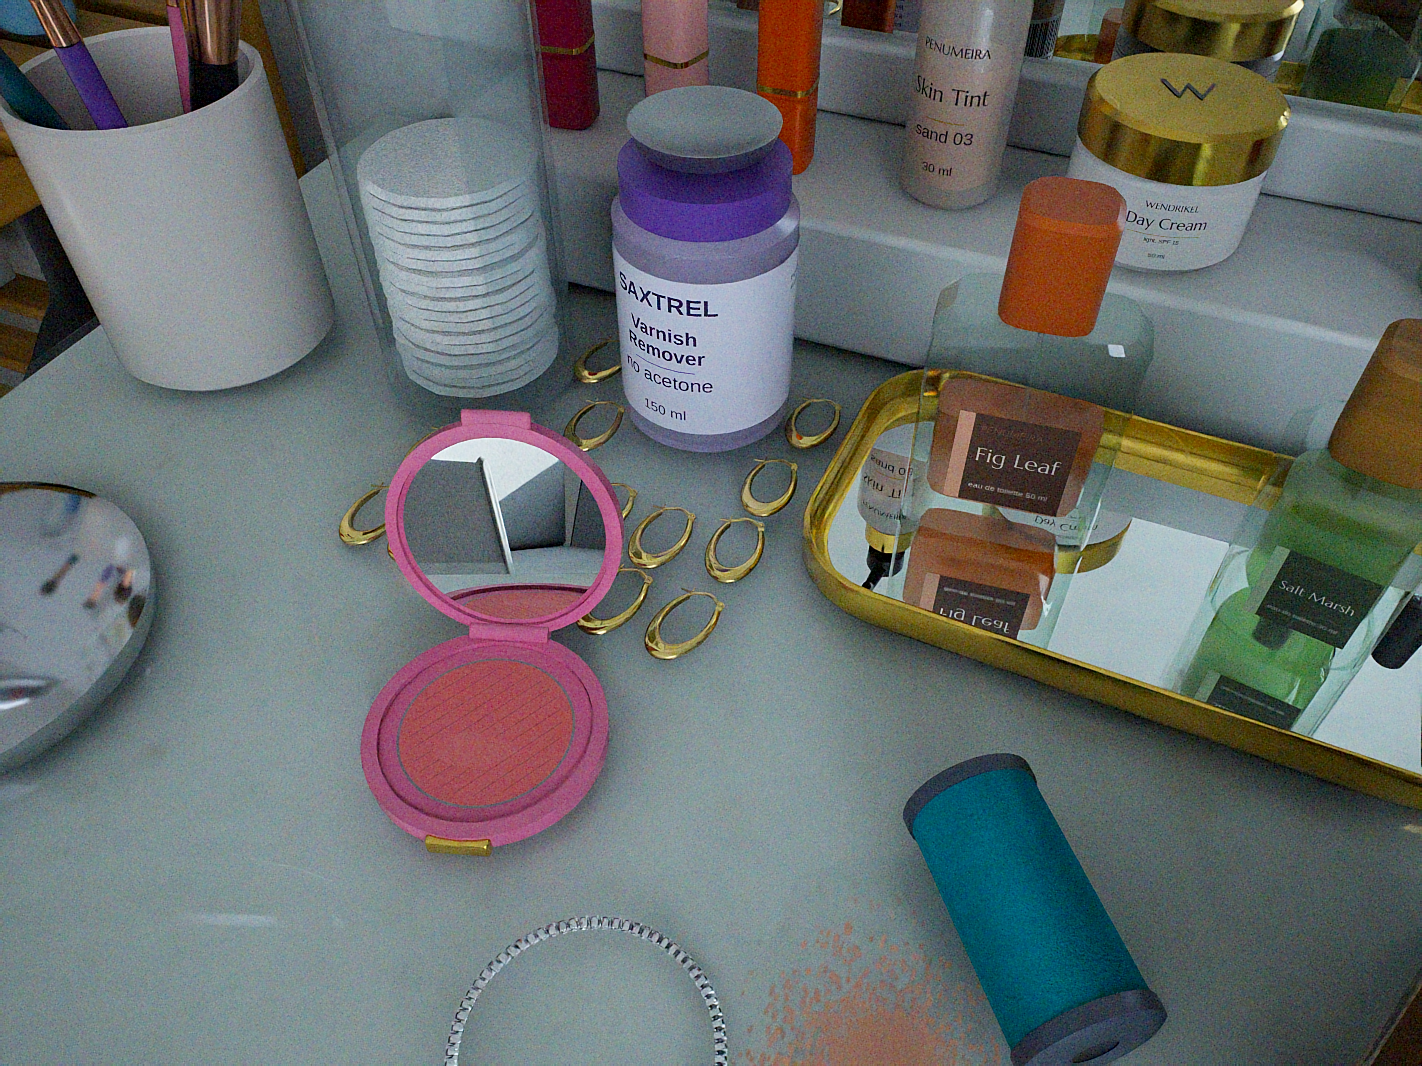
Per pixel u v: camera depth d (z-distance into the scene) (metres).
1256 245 0.370
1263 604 0.299
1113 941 0.227
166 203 0.341
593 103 0.424
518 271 0.360
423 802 0.273
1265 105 0.334
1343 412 0.275
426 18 0.476
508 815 0.270
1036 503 0.322
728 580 0.332
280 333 0.391
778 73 0.376
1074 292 0.274
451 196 0.330
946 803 0.250
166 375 0.387
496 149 0.350
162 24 0.537
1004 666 0.307
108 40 0.371
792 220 0.349
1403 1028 0.219
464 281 0.349
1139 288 0.353
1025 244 0.270
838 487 0.355
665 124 0.321
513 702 0.294
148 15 0.537
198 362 0.382
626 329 0.350
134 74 0.381
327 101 0.602
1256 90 0.341
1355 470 0.272
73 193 0.337
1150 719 0.298
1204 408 0.370
